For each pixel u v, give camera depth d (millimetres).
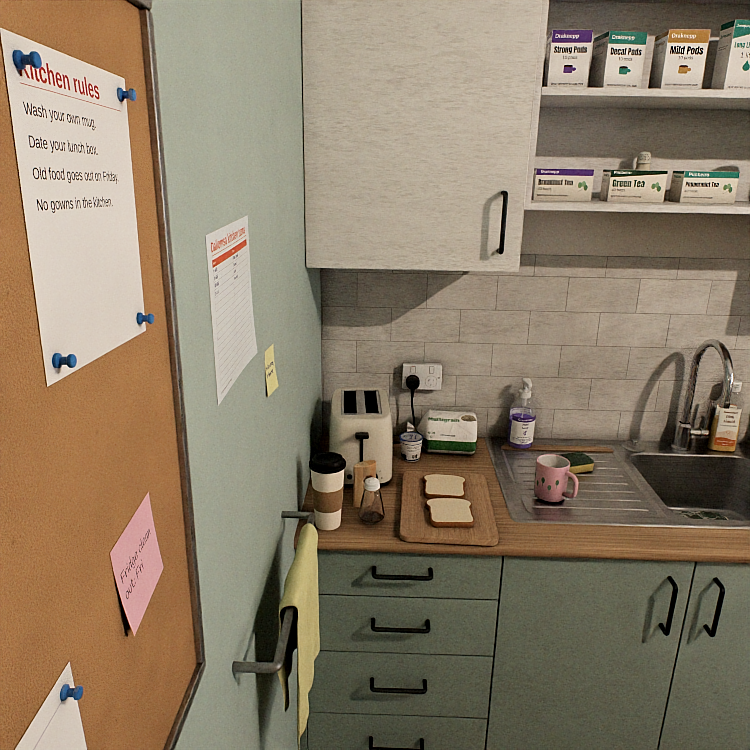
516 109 1381
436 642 1523
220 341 764
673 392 1910
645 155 1645
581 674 1541
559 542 1429
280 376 1198
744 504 1870
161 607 551
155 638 539
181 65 604
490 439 1953
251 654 995
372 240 1477
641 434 1955
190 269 646
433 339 1878
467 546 1418
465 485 1642
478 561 1449
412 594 1482
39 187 343
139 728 508
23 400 335
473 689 1564
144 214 492
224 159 765
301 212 1419
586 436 1962
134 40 465
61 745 381
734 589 1454
